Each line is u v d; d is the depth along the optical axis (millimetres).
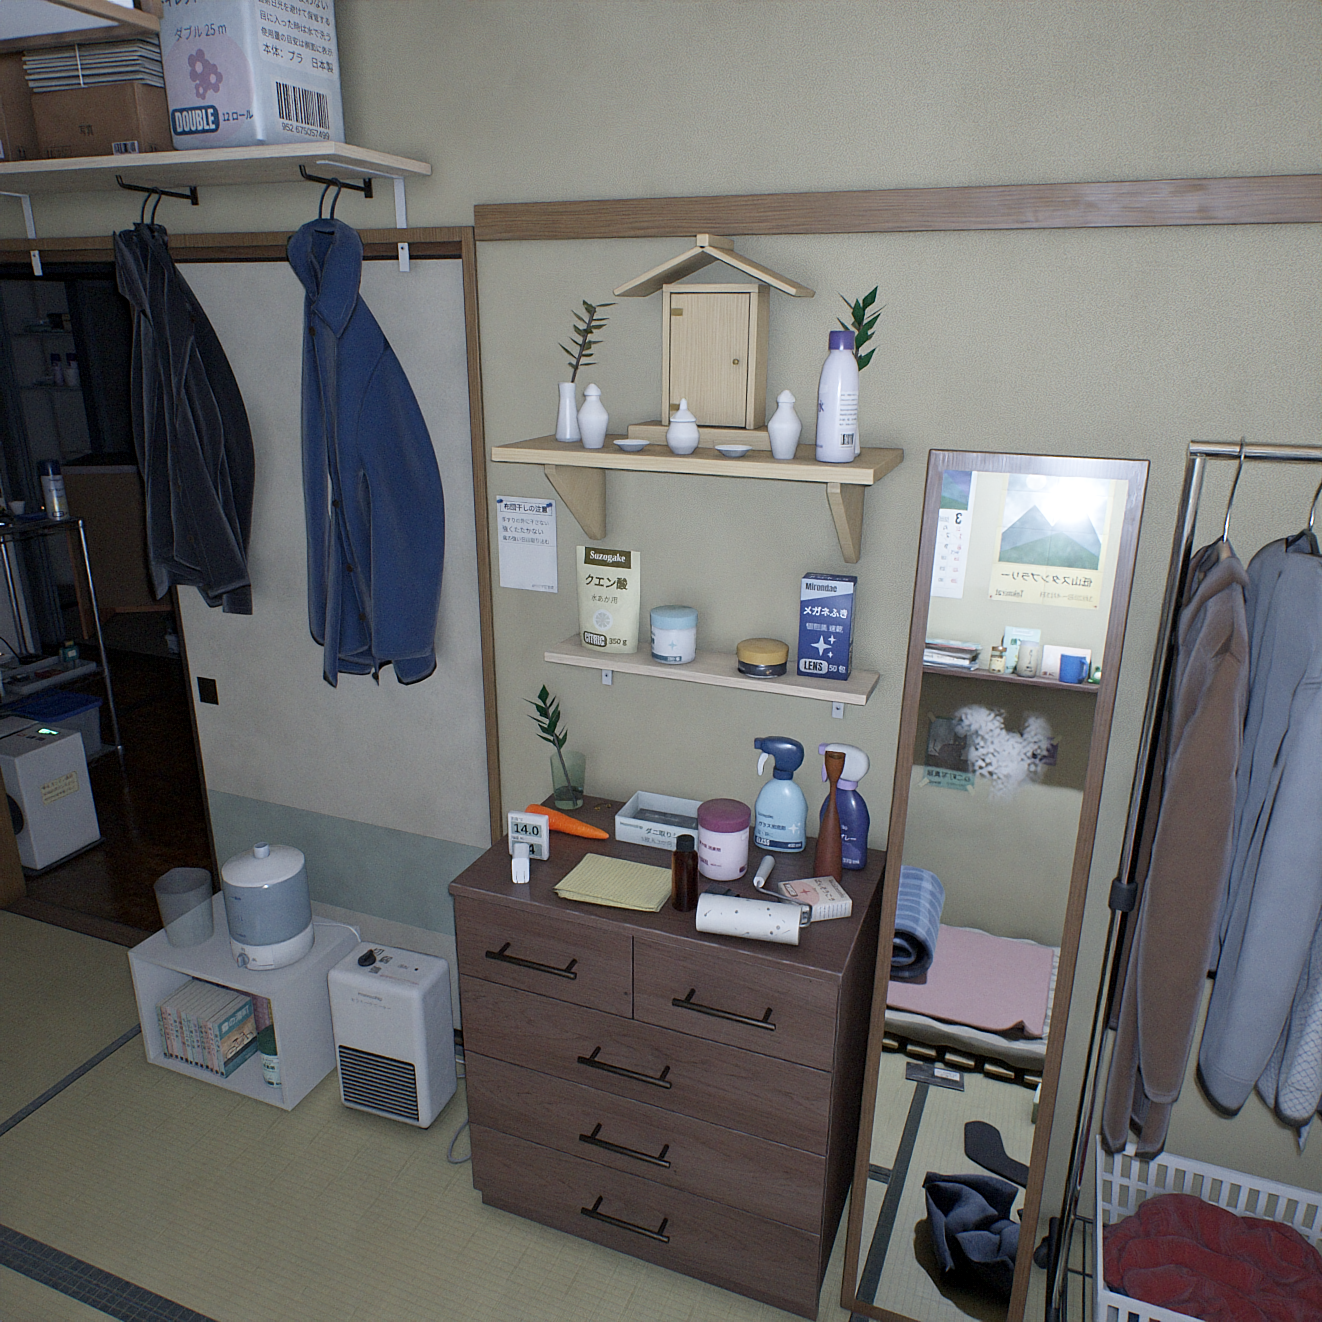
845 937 1626
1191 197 1429
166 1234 1960
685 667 1827
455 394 1986
